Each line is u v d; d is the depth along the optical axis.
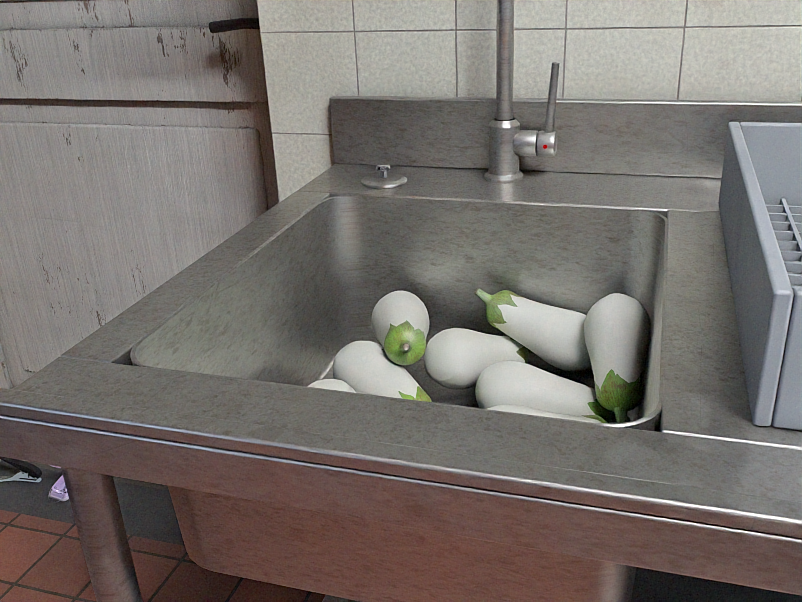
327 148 1.236
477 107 1.120
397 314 0.992
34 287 1.793
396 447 0.512
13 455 0.606
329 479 0.521
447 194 1.051
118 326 0.724
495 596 0.651
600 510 0.468
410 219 1.059
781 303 0.498
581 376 1.040
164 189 1.581
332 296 1.098
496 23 1.024
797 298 0.494
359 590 0.696
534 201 1.007
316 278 1.047
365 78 1.172
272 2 1.167
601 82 1.077
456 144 1.151
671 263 0.803
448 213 1.040
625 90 1.072
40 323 1.833
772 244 0.567
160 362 0.725
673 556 0.466
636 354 0.882
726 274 0.772
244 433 0.534
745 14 0.993
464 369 0.953
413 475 0.498
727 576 0.460
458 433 0.545
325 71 1.186
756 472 0.492
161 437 0.551
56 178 1.649
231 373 0.848
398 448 0.511
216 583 1.613
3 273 1.803
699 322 0.681
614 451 0.518
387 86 1.167
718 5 0.998
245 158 1.499
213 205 1.563
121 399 0.605
